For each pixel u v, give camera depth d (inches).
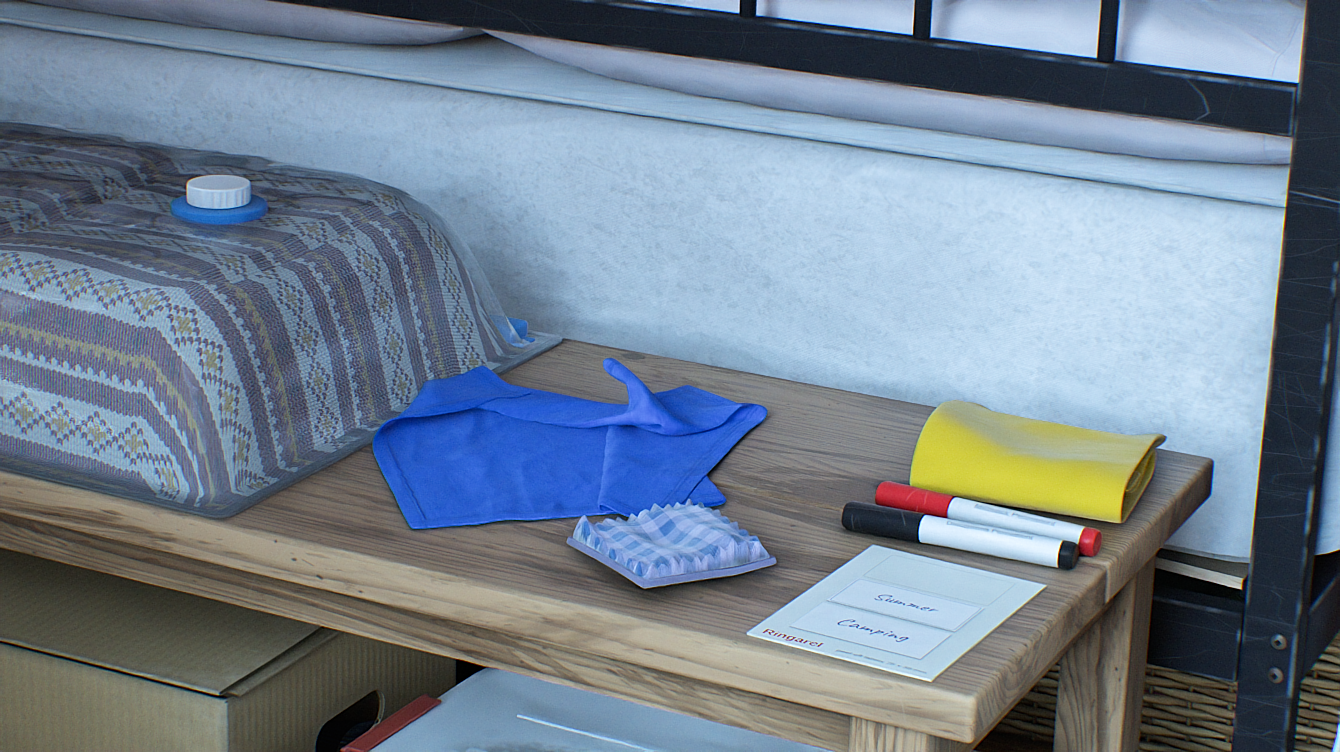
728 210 78.00
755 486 65.60
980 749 94.15
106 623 70.79
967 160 75.65
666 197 78.80
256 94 84.66
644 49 76.87
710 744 72.11
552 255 81.06
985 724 55.62
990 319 75.23
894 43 73.40
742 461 67.20
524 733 72.42
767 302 78.23
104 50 87.52
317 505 63.63
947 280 75.50
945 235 75.17
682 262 79.14
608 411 68.92
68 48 88.01
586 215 80.16
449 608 60.07
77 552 65.97
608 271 80.34
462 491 64.54
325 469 65.87
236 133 85.08
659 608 58.55
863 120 78.87
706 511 61.83
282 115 84.19
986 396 75.91
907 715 55.55
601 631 58.41
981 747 94.30
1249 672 73.43
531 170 80.60
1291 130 69.18
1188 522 74.20
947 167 75.72
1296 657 72.81
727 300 78.81
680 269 79.23
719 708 58.81
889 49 73.51
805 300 77.66
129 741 69.08
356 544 61.46
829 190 76.55
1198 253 72.11
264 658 69.06
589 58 80.34
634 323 80.44
